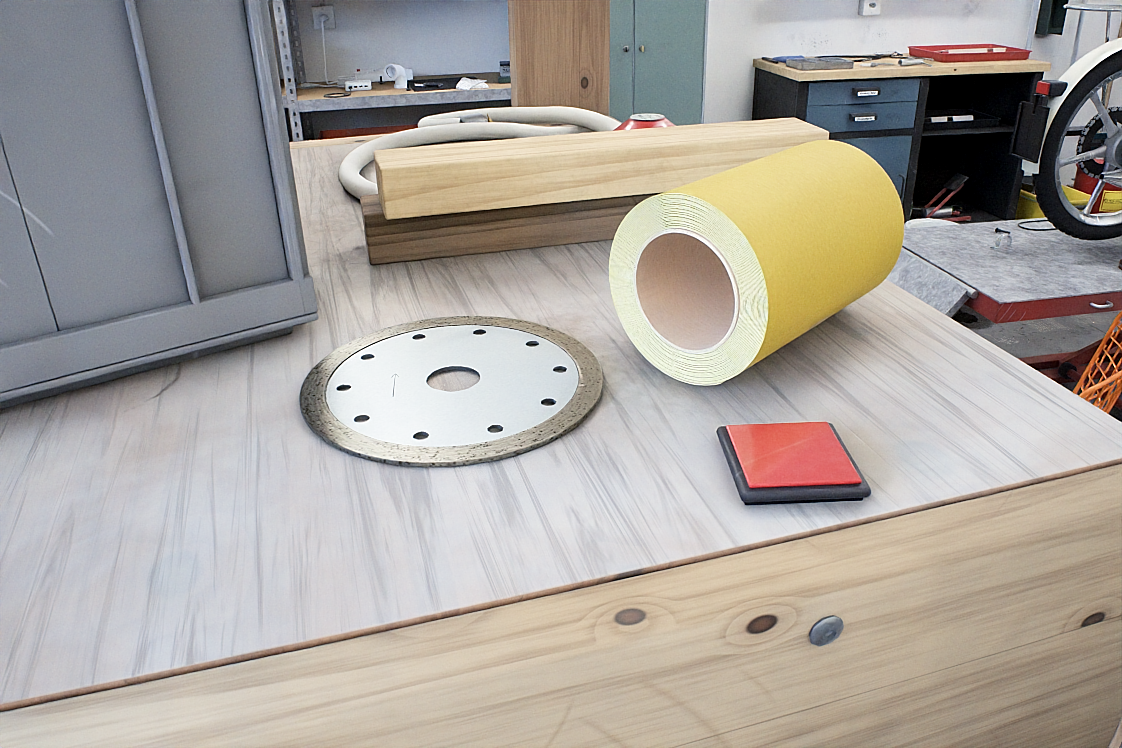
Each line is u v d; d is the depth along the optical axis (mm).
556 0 766
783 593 251
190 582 257
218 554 269
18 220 322
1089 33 4226
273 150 361
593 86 811
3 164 312
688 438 324
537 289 452
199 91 341
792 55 3992
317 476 305
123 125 330
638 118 624
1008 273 2340
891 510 284
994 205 4186
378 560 265
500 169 465
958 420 332
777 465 293
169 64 331
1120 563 288
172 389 362
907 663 276
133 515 286
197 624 242
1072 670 311
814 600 249
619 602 248
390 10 3581
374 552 269
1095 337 3257
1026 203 4127
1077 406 340
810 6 3908
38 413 346
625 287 366
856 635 262
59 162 322
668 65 3405
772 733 272
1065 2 4063
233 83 347
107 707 216
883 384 358
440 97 3268
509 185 470
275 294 385
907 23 4029
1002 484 295
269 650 234
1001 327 3358
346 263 489
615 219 511
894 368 370
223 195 362
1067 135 4335
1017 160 3931
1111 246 2527
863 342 393
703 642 242
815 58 3715
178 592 253
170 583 257
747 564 262
